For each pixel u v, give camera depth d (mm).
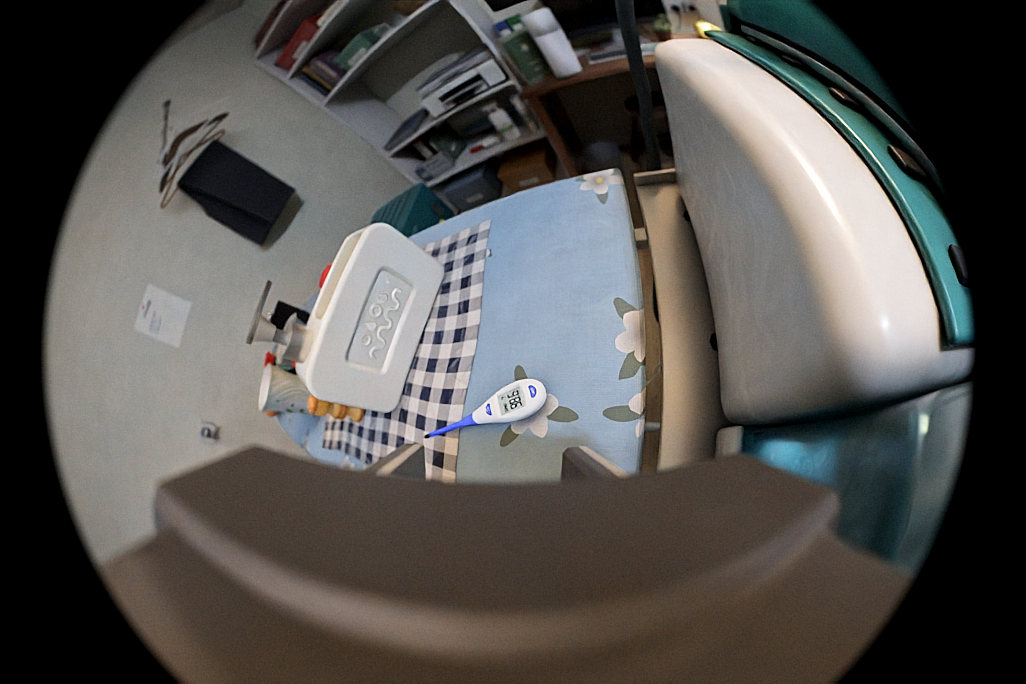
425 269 272
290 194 733
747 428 125
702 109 67
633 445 159
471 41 748
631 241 200
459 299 276
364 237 207
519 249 255
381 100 1088
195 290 501
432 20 588
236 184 512
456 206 1778
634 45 86
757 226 62
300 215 871
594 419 176
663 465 165
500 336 236
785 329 54
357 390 232
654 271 209
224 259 597
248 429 693
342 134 958
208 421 544
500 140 1196
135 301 258
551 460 183
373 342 242
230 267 626
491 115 1020
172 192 301
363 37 471
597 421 175
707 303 178
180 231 392
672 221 209
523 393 192
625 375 174
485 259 276
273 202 675
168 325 405
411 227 891
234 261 638
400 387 274
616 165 1069
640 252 1108
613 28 513
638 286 190
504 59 675
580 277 213
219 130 379
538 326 220
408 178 1414
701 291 182
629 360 175
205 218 481
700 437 157
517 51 584
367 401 242
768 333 68
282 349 185
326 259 1019
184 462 416
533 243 249
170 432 386
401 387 275
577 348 197
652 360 969
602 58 576
